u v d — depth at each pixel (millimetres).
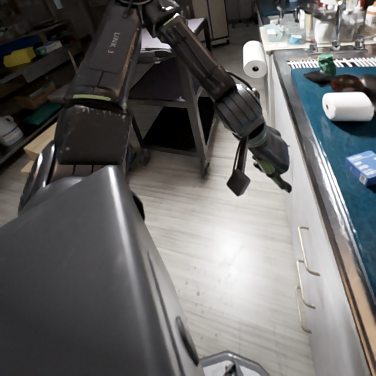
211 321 856
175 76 1584
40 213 141
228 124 295
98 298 97
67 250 117
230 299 901
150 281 107
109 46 308
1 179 1782
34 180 201
